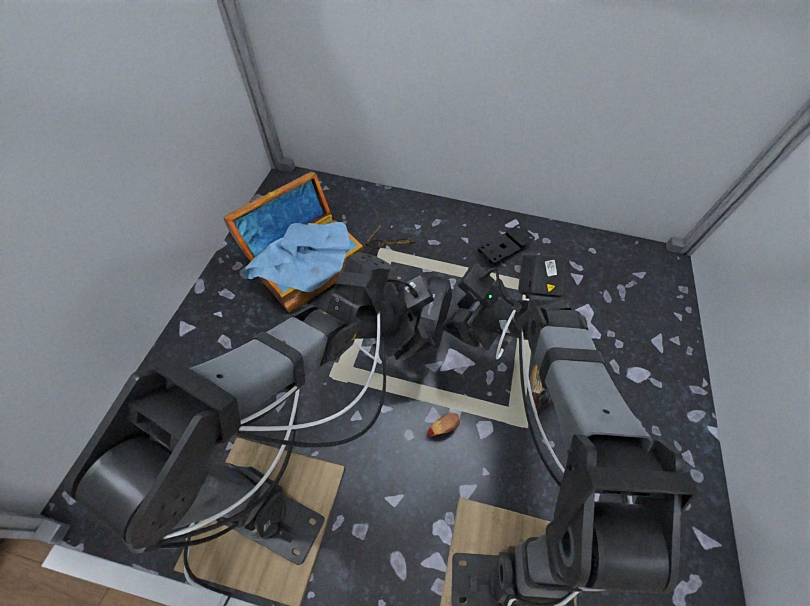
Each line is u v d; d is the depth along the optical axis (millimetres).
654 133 835
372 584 638
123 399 337
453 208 1090
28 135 525
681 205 959
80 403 694
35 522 627
